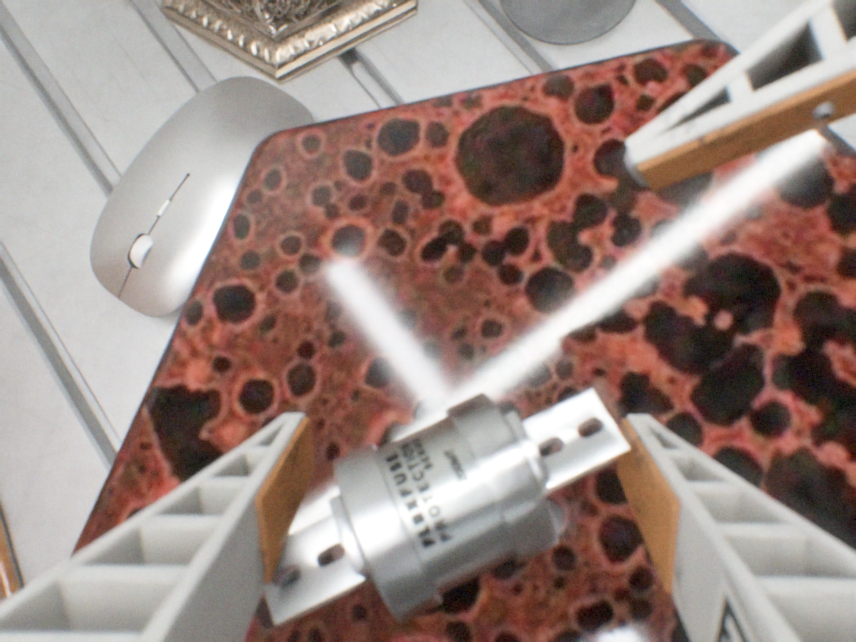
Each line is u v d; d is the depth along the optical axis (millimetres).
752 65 91
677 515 94
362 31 292
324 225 185
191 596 74
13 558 265
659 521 99
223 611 84
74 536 264
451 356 173
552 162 181
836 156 172
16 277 307
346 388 174
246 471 110
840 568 79
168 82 306
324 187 188
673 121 95
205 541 84
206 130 271
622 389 166
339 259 183
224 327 182
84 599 78
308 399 175
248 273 185
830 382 160
